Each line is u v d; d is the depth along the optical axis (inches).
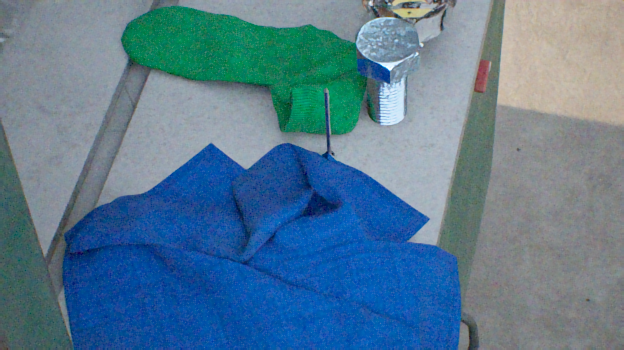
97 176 51.54
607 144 91.18
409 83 52.92
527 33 97.38
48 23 55.70
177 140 51.78
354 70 51.56
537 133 92.00
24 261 40.83
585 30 97.30
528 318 83.56
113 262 48.21
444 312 48.14
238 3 55.88
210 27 54.40
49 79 53.90
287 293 46.61
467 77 52.97
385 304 46.63
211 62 53.33
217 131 51.95
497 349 82.38
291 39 54.14
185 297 47.54
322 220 47.52
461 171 63.94
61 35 55.27
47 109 52.98
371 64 48.93
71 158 51.50
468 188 69.66
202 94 53.07
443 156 50.75
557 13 98.39
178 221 48.24
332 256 47.29
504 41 97.03
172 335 46.67
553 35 97.16
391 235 48.50
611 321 83.17
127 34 54.74
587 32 97.18
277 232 47.39
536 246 86.64
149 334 46.74
